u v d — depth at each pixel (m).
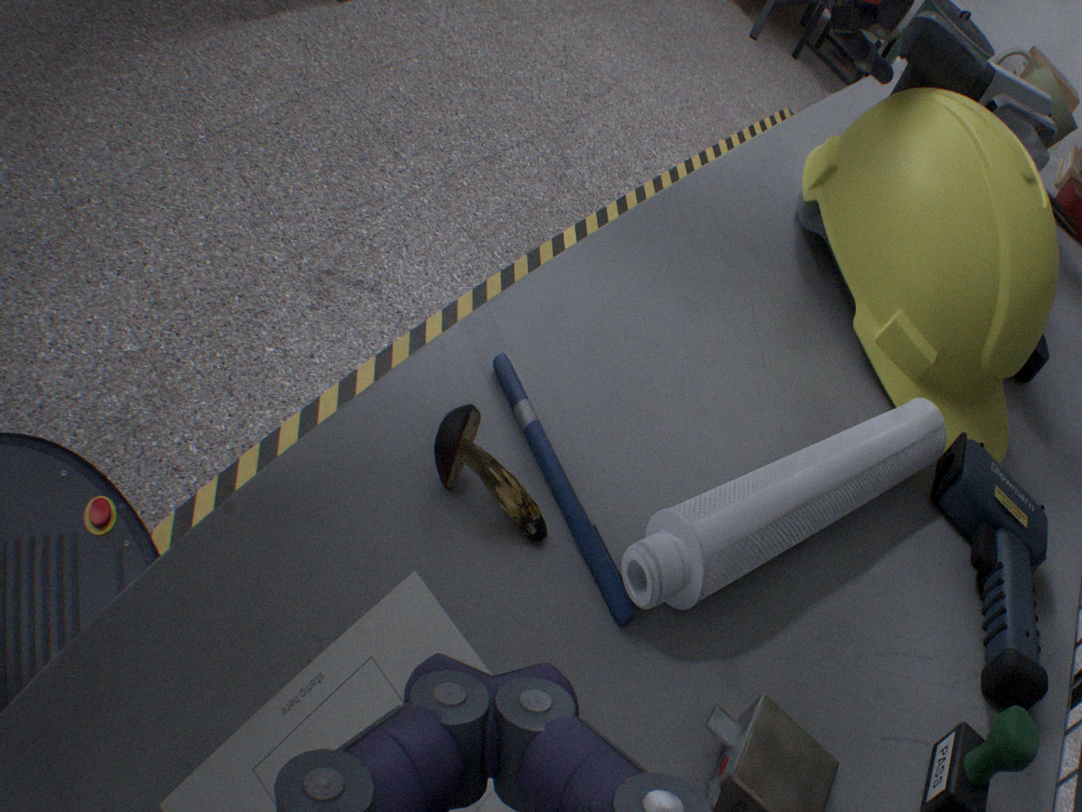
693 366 0.518
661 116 2.526
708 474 0.475
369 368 1.407
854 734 0.434
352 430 0.350
